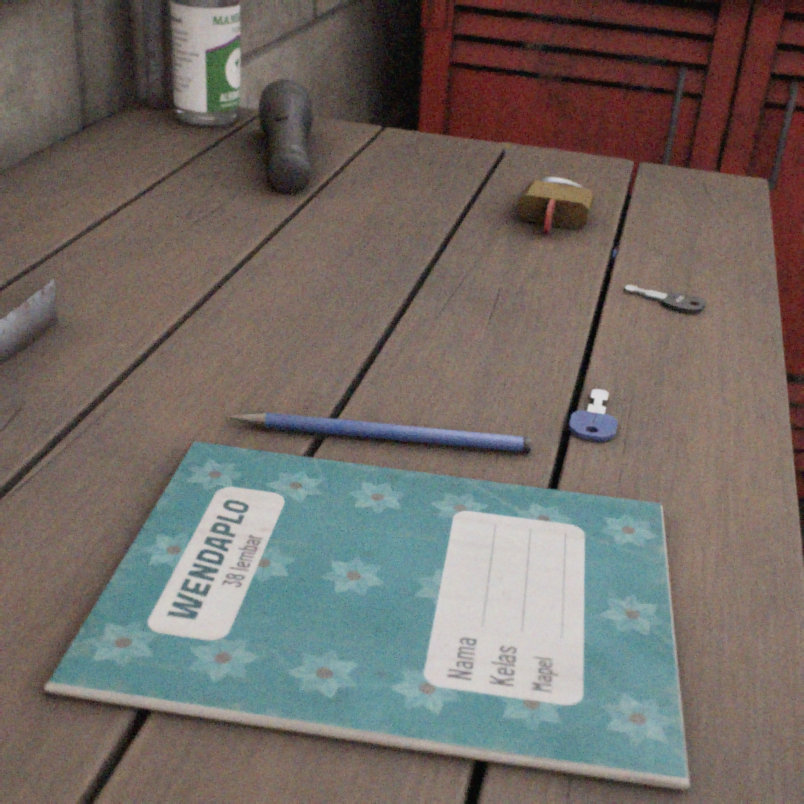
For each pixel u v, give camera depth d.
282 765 0.360
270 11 1.316
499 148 0.975
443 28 1.634
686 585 0.456
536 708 0.382
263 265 0.713
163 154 0.892
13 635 0.403
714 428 0.571
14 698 0.377
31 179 0.819
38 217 0.755
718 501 0.512
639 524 0.482
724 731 0.387
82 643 0.393
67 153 0.877
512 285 0.714
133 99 1.023
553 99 1.660
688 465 0.538
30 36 0.846
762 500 0.516
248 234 0.757
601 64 1.622
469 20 1.635
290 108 0.904
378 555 0.450
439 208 0.830
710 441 0.559
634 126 1.651
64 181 0.821
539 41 1.619
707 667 0.414
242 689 0.380
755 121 1.598
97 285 0.668
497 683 0.391
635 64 1.613
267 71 1.340
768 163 1.631
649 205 0.870
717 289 0.732
